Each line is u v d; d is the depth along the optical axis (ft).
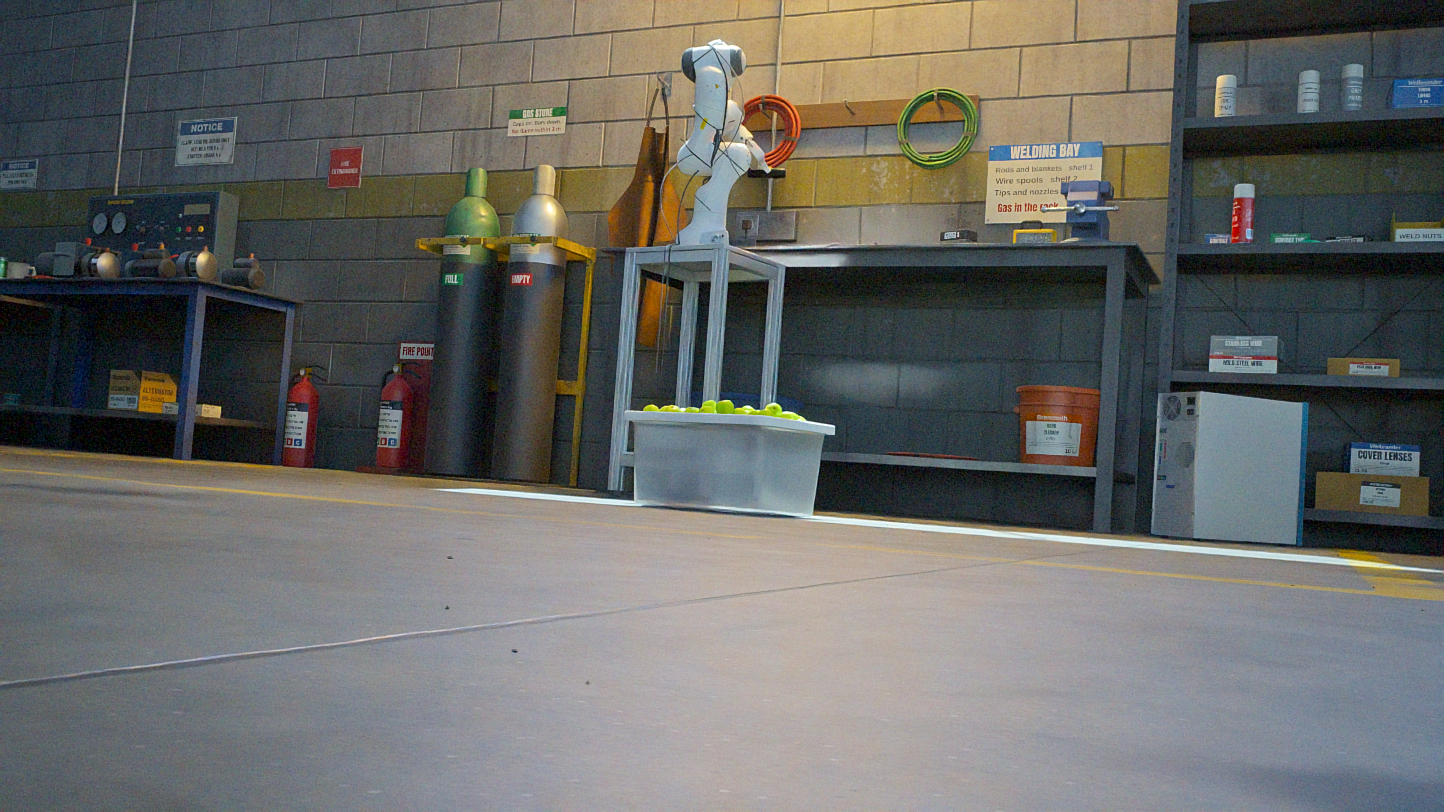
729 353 17.497
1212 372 13.706
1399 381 12.967
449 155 19.681
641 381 17.998
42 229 23.312
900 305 16.558
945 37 16.590
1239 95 15.058
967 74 16.428
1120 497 15.242
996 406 15.933
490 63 19.509
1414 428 14.035
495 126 19.373
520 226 17.882
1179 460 12.364
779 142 17.430
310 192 20.761
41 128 23.548
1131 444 15.166
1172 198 13.999
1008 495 15.784
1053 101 15.947
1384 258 13.761
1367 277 14.342
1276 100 14.886
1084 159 15.718
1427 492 12.968
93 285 19.752
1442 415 13.934
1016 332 15.910
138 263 20.079
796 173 17.291
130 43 22.443
